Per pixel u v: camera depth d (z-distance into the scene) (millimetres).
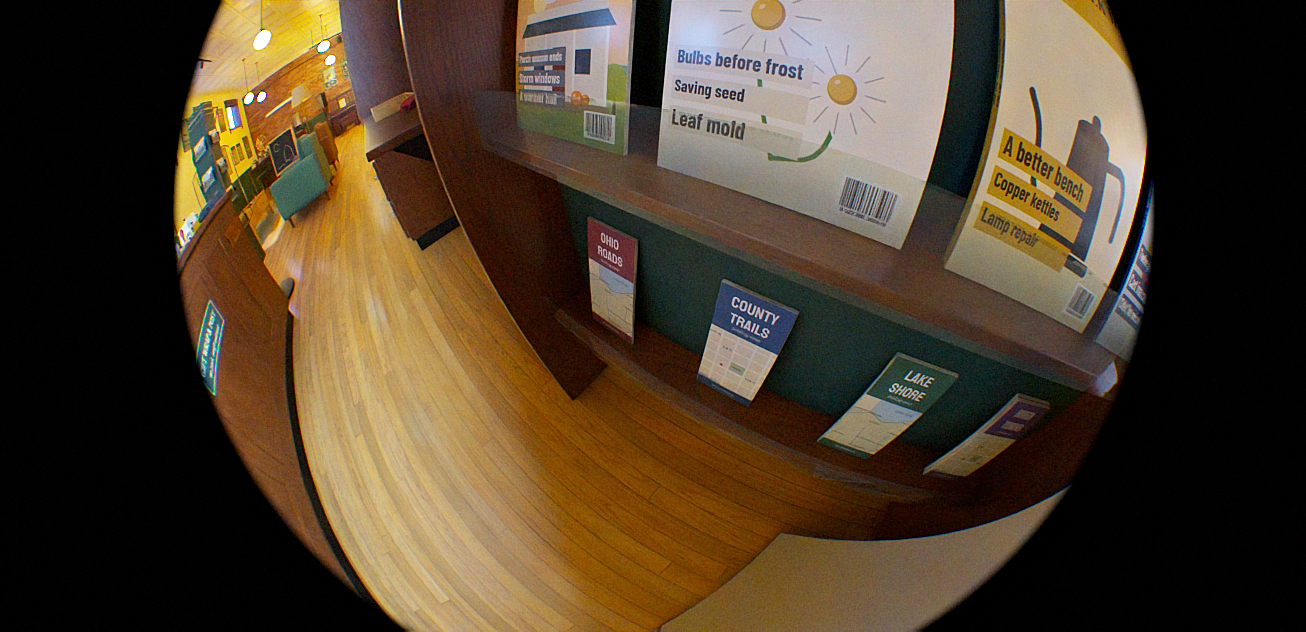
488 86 348
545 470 584
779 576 217
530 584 268
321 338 734
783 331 343
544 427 695
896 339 256
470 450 587
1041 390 104
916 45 119
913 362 242
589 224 498
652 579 332
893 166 154
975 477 167
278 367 369
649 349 540
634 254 454
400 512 312
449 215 1430
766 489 532
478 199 394
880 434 284
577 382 764
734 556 378
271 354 355
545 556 360
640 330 576
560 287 602
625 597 279
